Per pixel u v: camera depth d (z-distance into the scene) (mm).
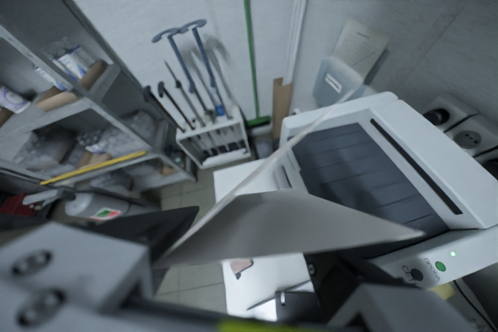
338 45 494
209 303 877
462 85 241
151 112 1028
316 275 81
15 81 647
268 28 747
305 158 291
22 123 545
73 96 526
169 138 1300
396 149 264
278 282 329
